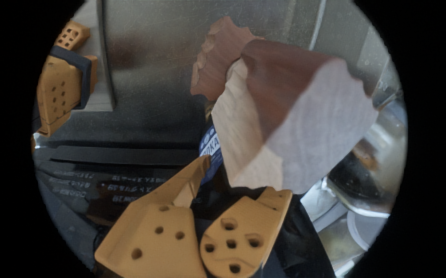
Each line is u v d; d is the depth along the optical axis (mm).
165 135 225
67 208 118
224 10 135
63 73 68
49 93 60
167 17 132
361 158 106
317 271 103
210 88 99
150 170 190
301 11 136
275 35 157
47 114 64
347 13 100
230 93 62
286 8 137
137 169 188
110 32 127
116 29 127
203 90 99
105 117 190
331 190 152
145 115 199
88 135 202
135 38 138
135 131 212
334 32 124
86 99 106
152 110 197
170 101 193
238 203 54
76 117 179
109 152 204
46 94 57
